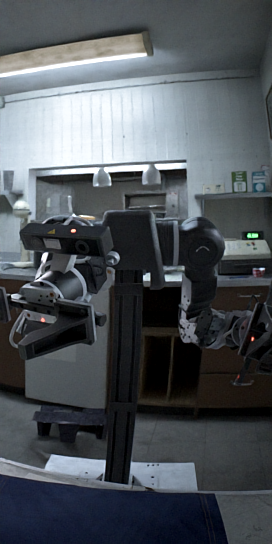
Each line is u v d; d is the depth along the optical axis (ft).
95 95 9.874
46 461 4.990
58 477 1.409
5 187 10.004
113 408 2.390
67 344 1.159
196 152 8.658
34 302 1.446
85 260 1.577
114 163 9.497
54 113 10.292
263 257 6.565
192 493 1.165
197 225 2.364
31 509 1.147
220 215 8.259
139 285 2.469
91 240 1.417
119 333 2.495
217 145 8.465
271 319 1.438
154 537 0.917
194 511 1.035
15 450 5.321
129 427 2.367
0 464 1.512
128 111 9.462
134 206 18.375
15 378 7.611
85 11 6.418
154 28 6.886
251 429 5.240
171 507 1.091
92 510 1.129
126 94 9.533
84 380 6.910
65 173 17.716
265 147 7.975
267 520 0.857
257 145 8.062
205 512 1.013
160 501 1.145
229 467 4.222
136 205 19.478
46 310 1.352
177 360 8.143
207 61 8.163
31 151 10.433
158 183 10.309
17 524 1.042
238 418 5.771
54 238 1.521
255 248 6.856
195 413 6.076
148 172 10.056
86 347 6.994
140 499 1.178
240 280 6.077
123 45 7.107
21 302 1.424
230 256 6.845
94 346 6.934
